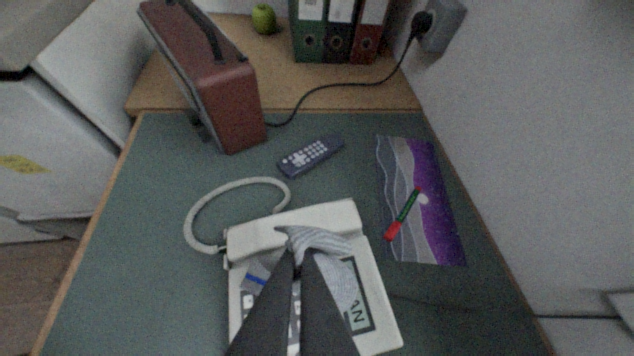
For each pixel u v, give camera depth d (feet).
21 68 0.995
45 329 0.835
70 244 3.139
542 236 1.033
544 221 1.021
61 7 1.193
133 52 1.770
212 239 1.077
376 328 0.794
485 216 1.329
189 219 1.082
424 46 1.570
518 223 1.138
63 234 2.875
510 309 1.056
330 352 0.201
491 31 1.226
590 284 0.874
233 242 0.942
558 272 0.978
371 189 1.342
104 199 1.129
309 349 0.202
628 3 0.740
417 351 0.924
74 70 1.260
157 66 1.750
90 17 1.386
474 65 1.346
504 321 1.025
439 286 1.077
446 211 1.313
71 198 2.183
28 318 2.656
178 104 1.549
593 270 0.863
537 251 1.057
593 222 0.856
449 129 1.582
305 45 1.873
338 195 1.293
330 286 0.445
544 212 1.019
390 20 2.338
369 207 1.272
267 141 1.456
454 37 1.489
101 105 1.432
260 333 0.213
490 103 1.256
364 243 0.949
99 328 0.850
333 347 0.206
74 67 1.261
